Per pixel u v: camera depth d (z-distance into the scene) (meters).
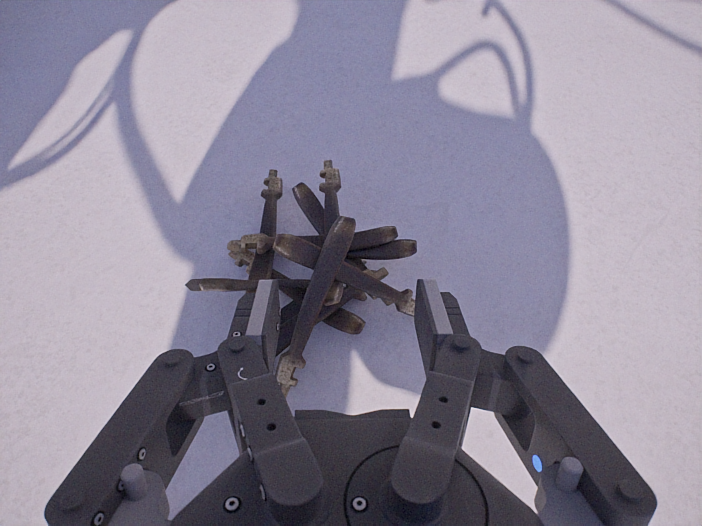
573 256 0.247
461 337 0.160
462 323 0.177
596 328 0.226
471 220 0.258
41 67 0.324
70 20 0.353
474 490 0.115
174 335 0.222
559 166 0.280
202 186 0.269
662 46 0.343
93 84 0.314
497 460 0.194
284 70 0.323
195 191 0.267
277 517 0.105
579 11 0.365
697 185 0.273
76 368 0.213
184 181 0.271
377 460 0.122
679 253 0.248
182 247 0.247
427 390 0.134
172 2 0.365
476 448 0.197
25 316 0.226
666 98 0.313
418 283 0.195
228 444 0.197
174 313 0.228
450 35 0.346
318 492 0.105
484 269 0.242
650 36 0.349
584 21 0.358
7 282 0.235
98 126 0.293
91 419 0.201
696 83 0.322
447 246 0.249
